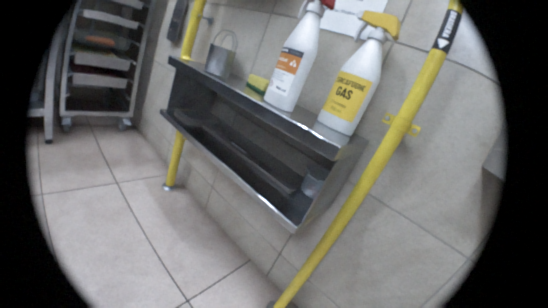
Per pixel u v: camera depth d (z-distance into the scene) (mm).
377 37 406
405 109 397
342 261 585
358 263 556
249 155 614
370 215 533
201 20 914
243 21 760
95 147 1060
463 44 381
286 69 433
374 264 529
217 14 846
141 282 578
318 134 364
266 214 749
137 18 1378
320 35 585
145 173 1044
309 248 650
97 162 966
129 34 1477
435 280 435
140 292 550
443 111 422
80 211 695
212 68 581
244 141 732
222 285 675
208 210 960
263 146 738
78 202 724
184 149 1052
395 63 475
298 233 671
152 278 604
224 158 565
